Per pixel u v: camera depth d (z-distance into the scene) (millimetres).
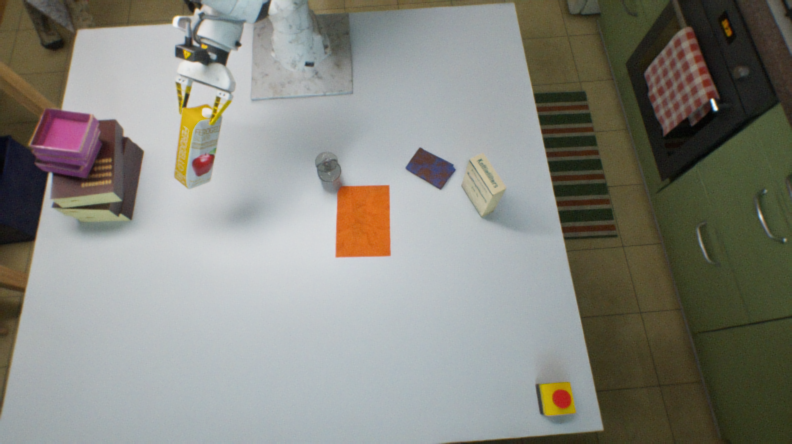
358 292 1177
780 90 1289
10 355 1916
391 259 1206
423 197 1265
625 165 2199
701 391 1855
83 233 1234
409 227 1236
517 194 1267
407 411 1081
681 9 1595
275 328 1147
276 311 1161
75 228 1239
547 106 2307
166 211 1255
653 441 1794
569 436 1802
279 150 1317
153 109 1365
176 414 1081
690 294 1804
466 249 1214
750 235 1485
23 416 1081
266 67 1398
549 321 1149
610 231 2082
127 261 1207
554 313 1156
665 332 1934
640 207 2126
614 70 2356
